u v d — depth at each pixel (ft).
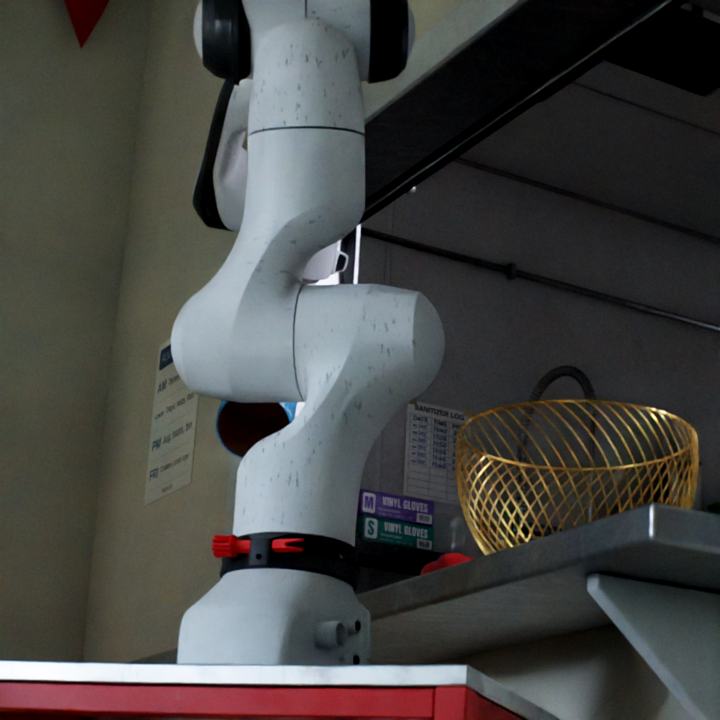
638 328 16.001
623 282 16.066
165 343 9.897
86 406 10.567
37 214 10.758
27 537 10.142
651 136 14.779
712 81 13.237
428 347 4.985
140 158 11.095
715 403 16.228
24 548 10.114
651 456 15.656
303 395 5.070
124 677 4.262
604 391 15.590
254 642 4.434
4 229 10.618
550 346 15.424
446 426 14.622
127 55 11.402
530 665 5.882
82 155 11.031
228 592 4.601
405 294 5.036
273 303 5.027
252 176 5.103
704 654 4.838
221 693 4.161
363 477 14.093
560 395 15.327
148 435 9.844
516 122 14.700
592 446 13.544
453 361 14.854
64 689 4.314
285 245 5.027
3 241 10.592
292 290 5.079
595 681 5.522
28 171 10.808
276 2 5.299
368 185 8.641
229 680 4.161
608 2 6.822
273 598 4.535
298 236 5.032
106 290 10.853
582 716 5.543
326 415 4.895
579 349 15.580
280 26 5.134
